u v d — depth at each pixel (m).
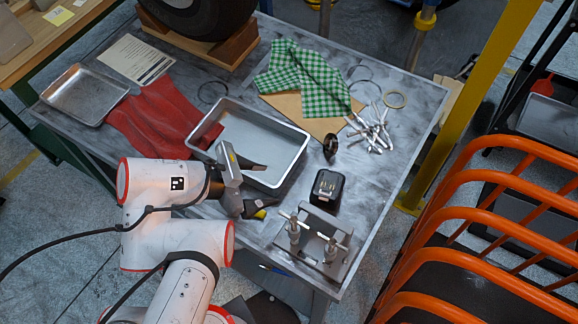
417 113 1.056
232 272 1.665
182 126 1.048
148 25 1.206
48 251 1.735
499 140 1.099
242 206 0.739
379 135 1.025
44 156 1.979
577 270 1.596
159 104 1.066
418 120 1.045
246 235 0.901
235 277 1.654
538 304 0.871
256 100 1.094
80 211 1.825
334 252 0.778
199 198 0.677
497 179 1.027
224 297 1.616
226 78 1.137
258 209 0.765
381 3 1.796
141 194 0.658
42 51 1.108
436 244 1.693
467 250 1.677
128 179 0.642
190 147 0.947
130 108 1.088
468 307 1.565
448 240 1.672
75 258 1.715
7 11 1.156
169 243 0.652
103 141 1.041
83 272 1.684
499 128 1.688
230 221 0.680
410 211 1.769
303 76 1.105
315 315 1.273
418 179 1.556
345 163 0.987
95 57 1.192
